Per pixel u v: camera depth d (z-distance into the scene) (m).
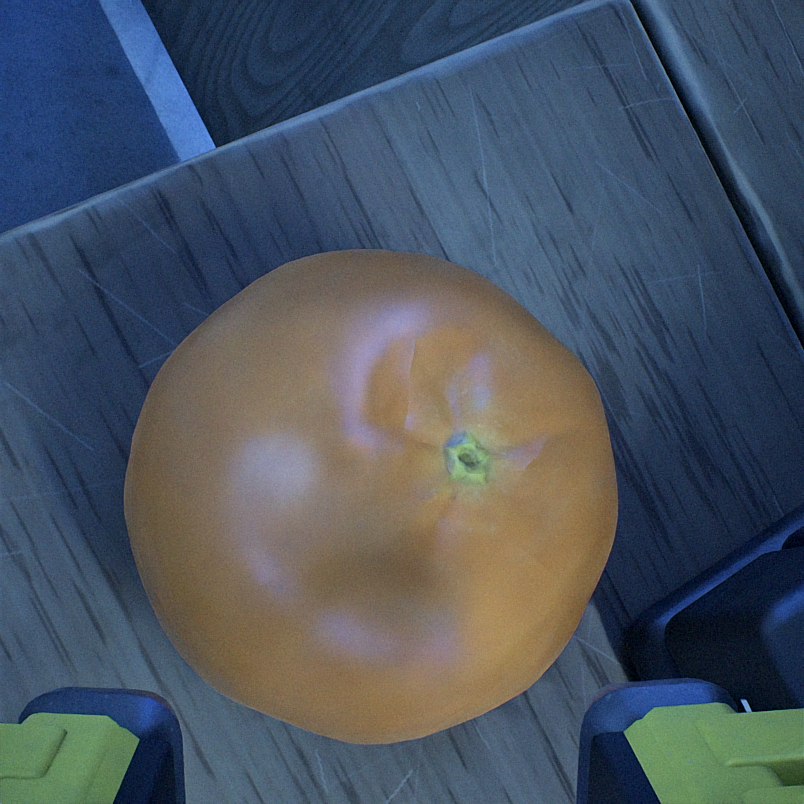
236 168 0.225
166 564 0.175
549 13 0.779
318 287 0.181
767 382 0.263
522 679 0.183
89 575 0.204
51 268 0.210
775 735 0.122
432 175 0.241
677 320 0.257
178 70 1.145
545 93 0.253
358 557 0.165
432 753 0.222
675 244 0.260
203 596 0.172
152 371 0.214
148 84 1.179
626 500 0.245
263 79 1.046
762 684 0.210
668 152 0.263
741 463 0.257
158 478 0.175
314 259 0.190
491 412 0.175
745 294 0.265
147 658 0.206
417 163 0.240
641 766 0.121
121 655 0.204
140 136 1.168
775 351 0.265
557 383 0.182
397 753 0.219
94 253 0.213
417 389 0.173
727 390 0.259
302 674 0.171
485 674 0.175
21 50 1.138
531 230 0.247
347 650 0.168
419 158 0.240
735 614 0.211
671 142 0.264
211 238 0.222
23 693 0.198
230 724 0.209
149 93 1.178
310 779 0.213
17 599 0.199
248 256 0.224
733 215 0.267
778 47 0.279
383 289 0.179
